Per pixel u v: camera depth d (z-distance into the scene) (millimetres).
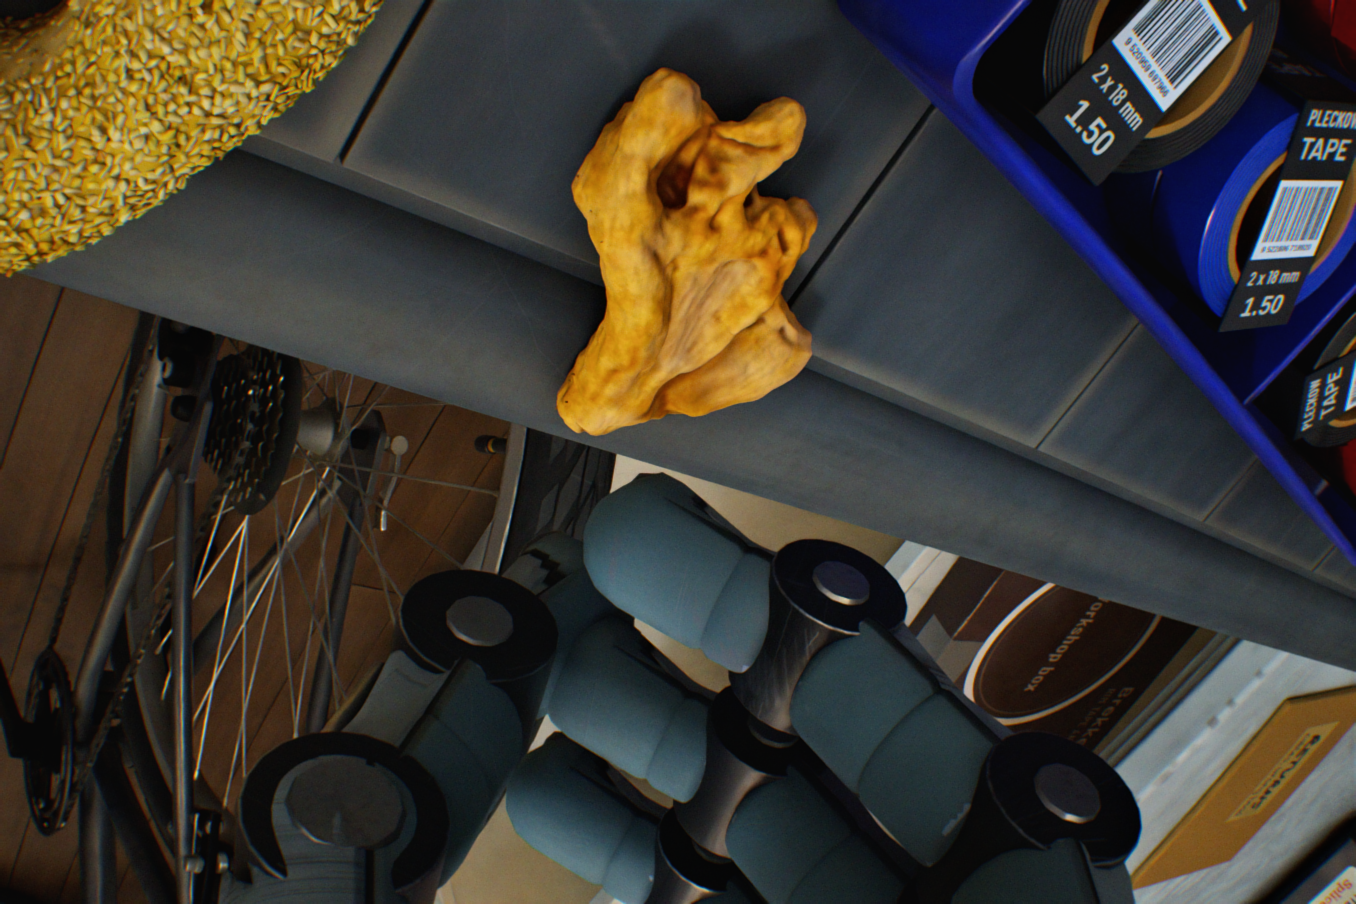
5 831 1515
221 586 1393
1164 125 212
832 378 284
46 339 1108
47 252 154
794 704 108
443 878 104
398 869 91
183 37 141
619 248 207
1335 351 283
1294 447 372
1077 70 196
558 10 198
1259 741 711
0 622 1295
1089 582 382
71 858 1601
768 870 113
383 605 1512
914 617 989
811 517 1552
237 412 799
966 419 305
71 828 1561
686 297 225
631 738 121
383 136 201
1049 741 100
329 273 214
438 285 224
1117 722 1283
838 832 112
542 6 197
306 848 89
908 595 965
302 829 90
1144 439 342
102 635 941
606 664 123
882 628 107
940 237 263
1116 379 319
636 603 114
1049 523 349
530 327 238
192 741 793
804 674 107
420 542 1469
